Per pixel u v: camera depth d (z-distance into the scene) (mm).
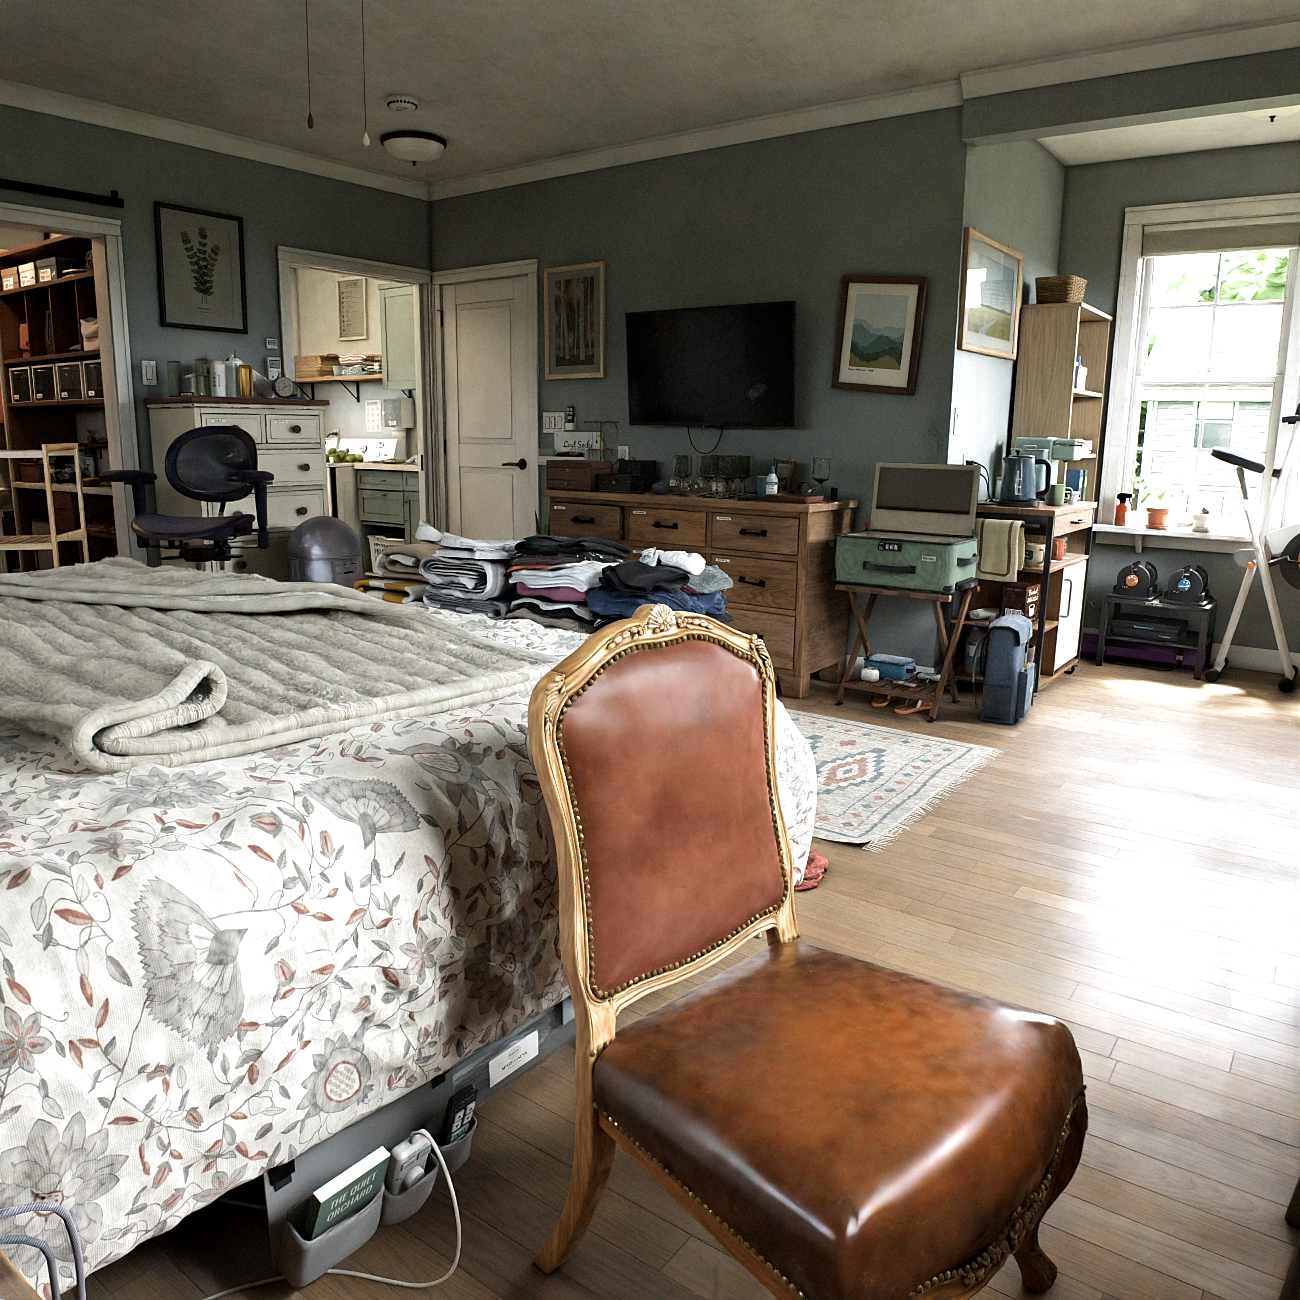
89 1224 961
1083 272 5249
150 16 3387
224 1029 1081
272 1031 1122
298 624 2153
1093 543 5453
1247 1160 1580
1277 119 4294
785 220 4589
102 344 4605
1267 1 3123
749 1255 1017
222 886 1088
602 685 1249
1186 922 2389
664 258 5012
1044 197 4979
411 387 7057
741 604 4505
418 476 6773
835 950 2256
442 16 3425
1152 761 3600
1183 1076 1800
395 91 4209
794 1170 994
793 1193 974
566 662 1237
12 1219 897
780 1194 980
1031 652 4396
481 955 1416
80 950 966
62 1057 939
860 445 4558
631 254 5126
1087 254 5222
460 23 3487
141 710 1350
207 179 4802
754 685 1445
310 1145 1209
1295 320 4719
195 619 2178
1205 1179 1539
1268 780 3402
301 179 5214
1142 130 4545
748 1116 1069
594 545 2637
